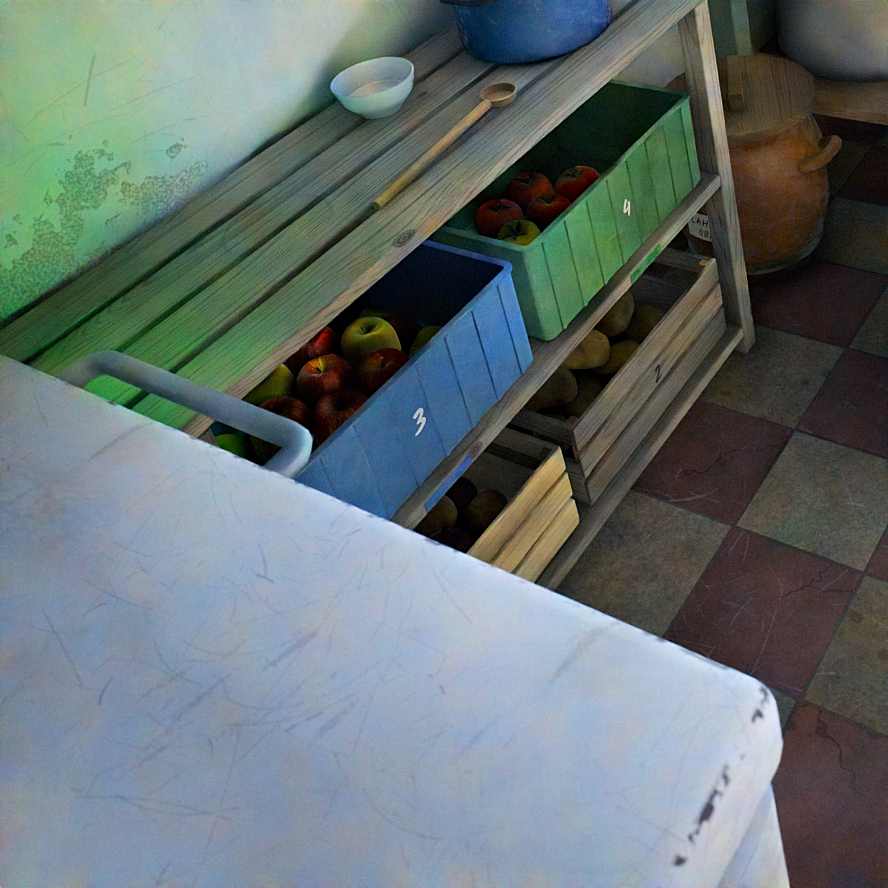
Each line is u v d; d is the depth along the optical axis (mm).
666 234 1694
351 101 1429
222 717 564
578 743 528
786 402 1878
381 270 1202
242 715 564
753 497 1723
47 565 663
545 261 1478
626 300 1891
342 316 1568
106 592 640
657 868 479
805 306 2074
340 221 1272
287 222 1292
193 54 1355
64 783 546
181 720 566
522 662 568
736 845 522
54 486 717
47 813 534
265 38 1439
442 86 1517
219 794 531
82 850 517
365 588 619
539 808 505
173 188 1358
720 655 1508
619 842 489
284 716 560
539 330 1514
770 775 545
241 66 1415
